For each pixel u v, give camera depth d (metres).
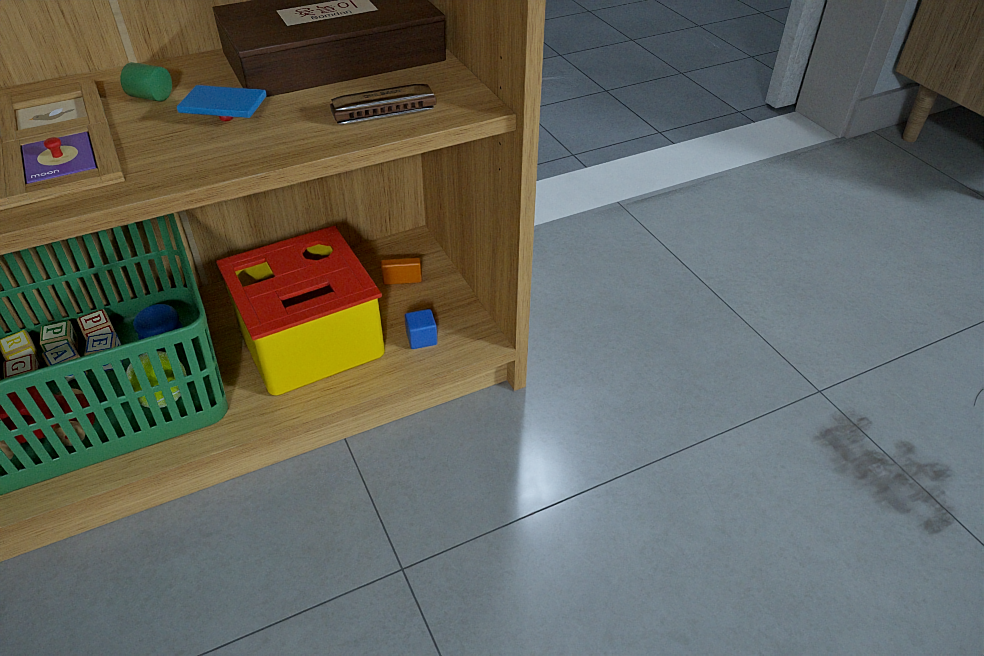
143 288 1.033
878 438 0.980
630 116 1.592
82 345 0.981
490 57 0.789
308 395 0.925
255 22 0.807
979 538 0.875
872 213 1.341
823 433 0.985
